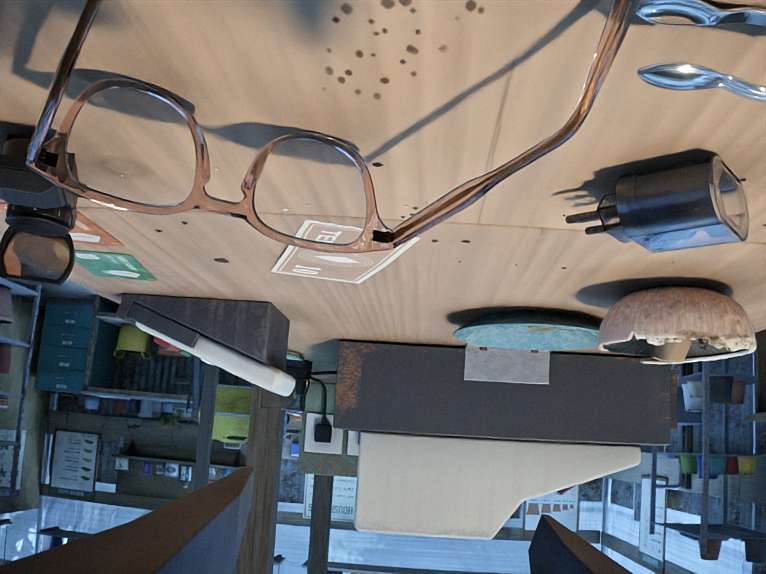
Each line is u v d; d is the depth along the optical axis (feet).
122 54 0.704
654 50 0.633
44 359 19.803
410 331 2.418
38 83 0.770
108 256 1.605
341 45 0.673
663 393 2.596
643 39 0.617
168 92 0.788
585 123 0.798
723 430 11.635
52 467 20.791
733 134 0.784
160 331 2.041
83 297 19.925
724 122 0.757
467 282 1.639
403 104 0.790
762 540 9.188
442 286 1.698
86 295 19.554
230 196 1.144
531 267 1.464
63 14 0.629
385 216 1.198
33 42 0.679
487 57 0.676
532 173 0.962
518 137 0.852
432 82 0.735
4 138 0.935
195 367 13.577
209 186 1.101
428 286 1.709
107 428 21.012
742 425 11.802
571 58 0.663
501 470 2.661
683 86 0.538
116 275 1.814
